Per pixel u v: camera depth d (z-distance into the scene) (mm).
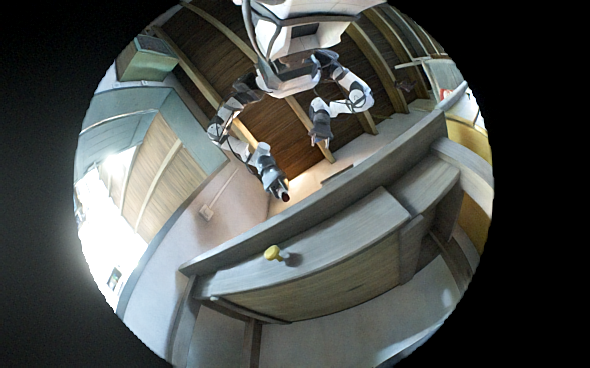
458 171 126
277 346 392
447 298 128
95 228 1374
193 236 662
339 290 260
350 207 261
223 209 1000
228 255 350
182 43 914
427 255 285
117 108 476
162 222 2621
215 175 1100
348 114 1436
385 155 225
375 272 232
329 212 279
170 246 508
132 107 666
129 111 662
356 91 497
